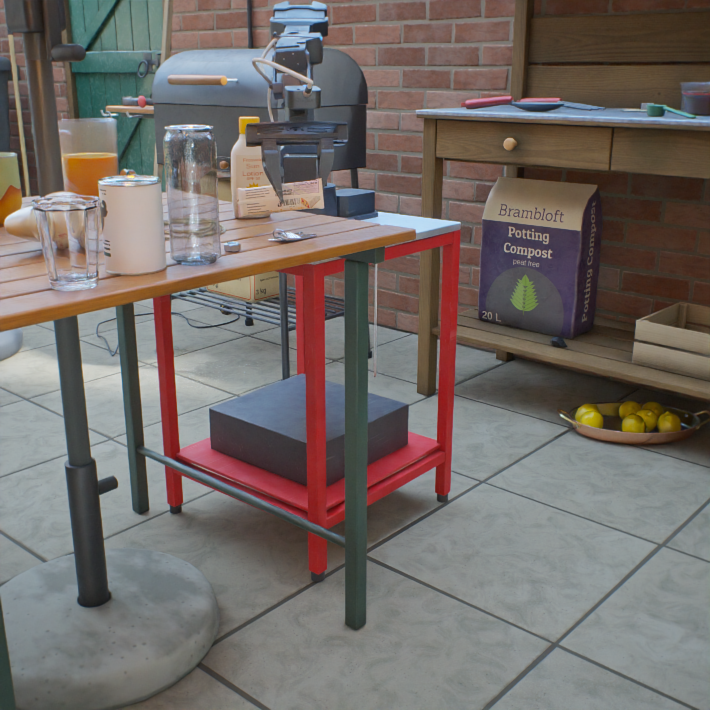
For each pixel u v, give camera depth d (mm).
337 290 3615
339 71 2729
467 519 1999
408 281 3355
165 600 1579
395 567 1808
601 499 2091
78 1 4383
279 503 1787
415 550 1871
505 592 1719
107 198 1056
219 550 1868
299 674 1488
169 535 1928
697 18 2413
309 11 1589
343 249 1279
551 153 2276
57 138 1318
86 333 3397
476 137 2415
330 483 1825
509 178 2666
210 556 1845
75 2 4401
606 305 2830
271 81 1323
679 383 2218
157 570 1675
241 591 1721
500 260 2655
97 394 2764
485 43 2905
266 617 1643
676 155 2068
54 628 1495
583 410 2476
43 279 1060
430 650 1548
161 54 3713
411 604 1682
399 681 1470
